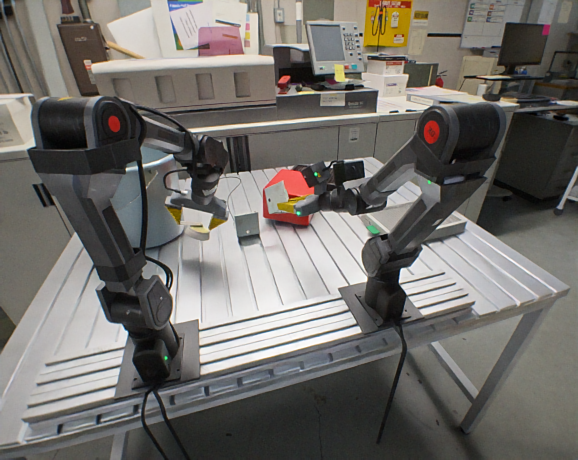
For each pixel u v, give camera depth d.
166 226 0.901
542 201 2.880
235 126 1.431
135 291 0.443
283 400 1.317
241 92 1.427
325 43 1.470
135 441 1.179
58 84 2.762
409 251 0.527
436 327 0.649
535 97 2.308
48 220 1.383
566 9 4.068
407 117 1.673
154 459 1.126
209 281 0.787
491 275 0.789
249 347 0.567
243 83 1.410
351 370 1.435
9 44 2.564
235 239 0.952
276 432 1.206
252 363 0.546
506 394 1.316
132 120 0.389
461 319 0.666
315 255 0.876
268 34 3.150
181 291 0.756
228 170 1.533
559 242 2.306
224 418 1.254
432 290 0.699
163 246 0.925
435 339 0.692
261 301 0.724
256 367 0.558
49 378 0.514
